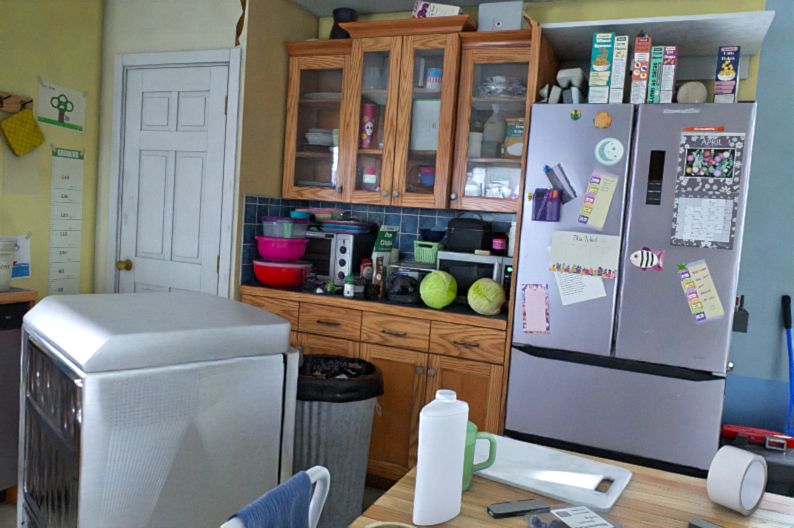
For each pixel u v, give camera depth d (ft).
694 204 7.486
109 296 7.216
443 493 2.877
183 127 10.731
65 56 10.720
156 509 5.573
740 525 3.085
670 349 7.670
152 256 11.123
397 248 11.503
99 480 5.227
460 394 9.101
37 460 6.417
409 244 11.404
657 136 7.639
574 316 8.117
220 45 10.308
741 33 8.177
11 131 9.875
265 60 10.600
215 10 10.322
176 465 5.654
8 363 8.240
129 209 11.261
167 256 10.945
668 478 3.614
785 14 8.956
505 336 8.768
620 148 7.811
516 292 8.418
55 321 6.208
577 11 10.098
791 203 9.013
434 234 10.266
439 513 2.876
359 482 8.726
